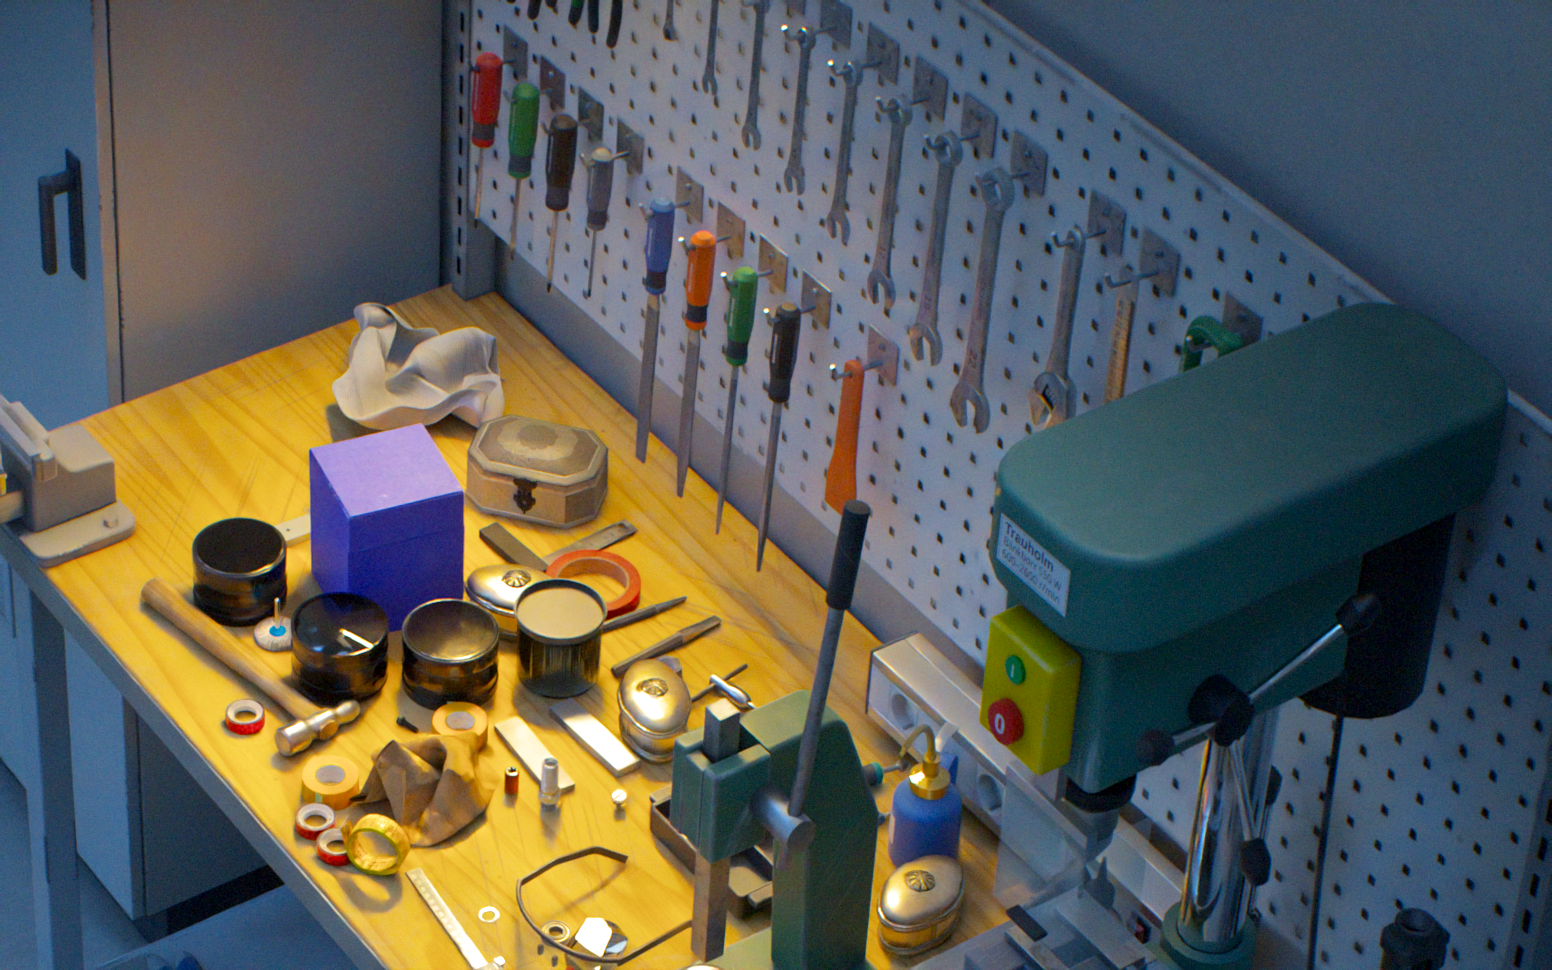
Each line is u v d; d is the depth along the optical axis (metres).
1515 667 3.331
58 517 4.359
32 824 4.767
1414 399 3.153
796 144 3.935
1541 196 3.189
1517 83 3.168
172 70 4.450
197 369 4.710
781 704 3.641
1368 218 3.384
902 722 4.094
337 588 4.248
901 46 3.799
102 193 4.489
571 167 4.345
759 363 4.212
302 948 4.968
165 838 5.100
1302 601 3.172
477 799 4.028
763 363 4.205
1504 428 3.243
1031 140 3.672
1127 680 3.090
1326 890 3.662
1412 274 3.359
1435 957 3.423
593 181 4.283
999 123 3.706
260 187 4.616
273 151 4.598
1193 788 3.792
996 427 3.876
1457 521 3.333
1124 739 3.130
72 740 5.124
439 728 4.112
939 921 3.885
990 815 3.994
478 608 4.188
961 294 3.855
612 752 4.105
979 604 4.005
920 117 3.812
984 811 4.003
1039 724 3.108
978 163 3.756
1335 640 3.229
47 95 4.523
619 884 3.973
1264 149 3.472
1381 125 3.329
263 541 4.265
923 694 4.036
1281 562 3.082
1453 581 3.364
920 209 3.864
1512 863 3.417
